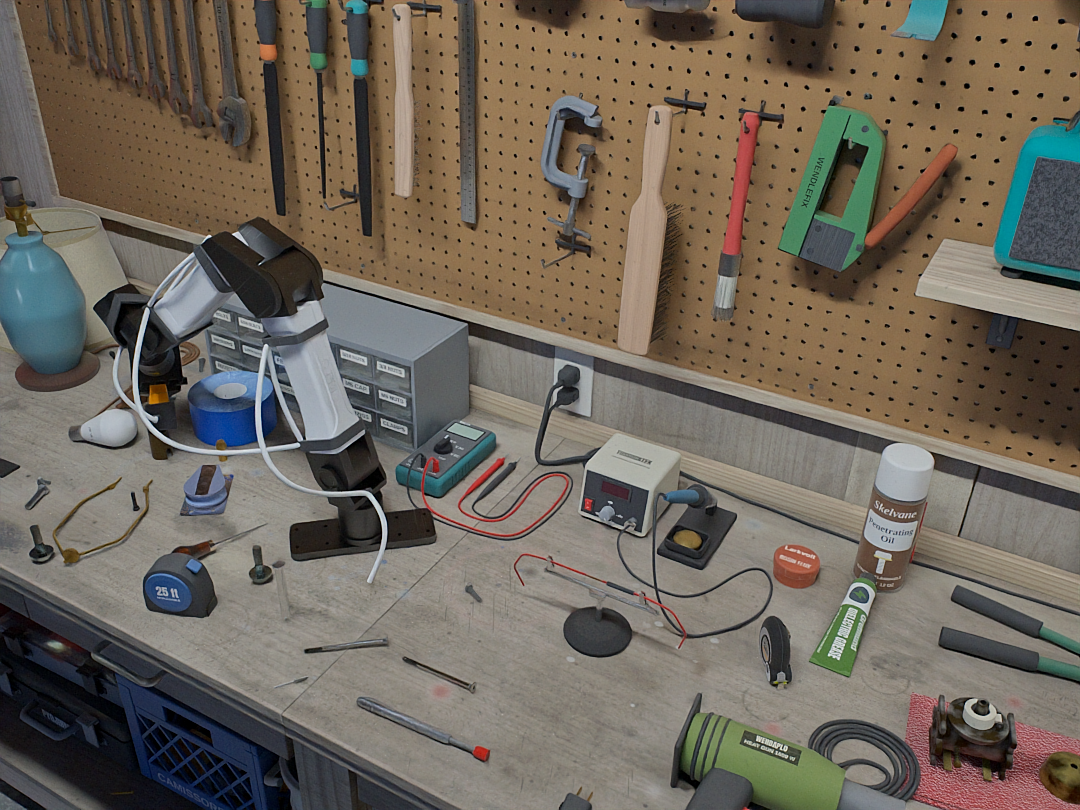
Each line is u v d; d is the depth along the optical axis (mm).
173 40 1657
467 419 1685
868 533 1306
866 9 1129
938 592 1335
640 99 1312
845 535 1436
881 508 1273
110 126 1862
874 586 1296
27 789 1952
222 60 1614
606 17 1286
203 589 1247
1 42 1950
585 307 1502
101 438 1561
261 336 1676
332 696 1154
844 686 1186
